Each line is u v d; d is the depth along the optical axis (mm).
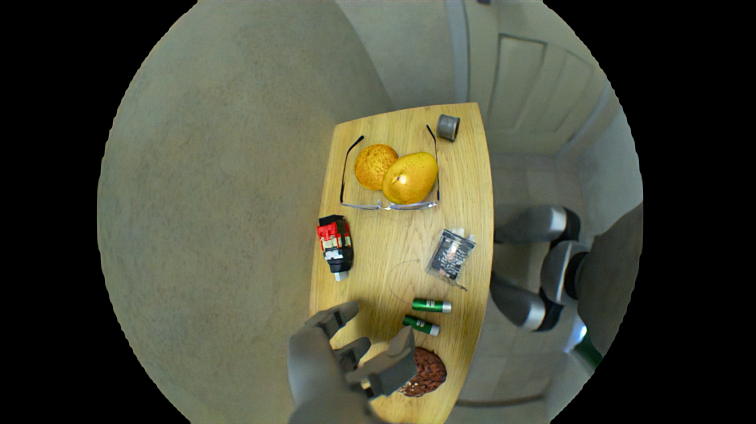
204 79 94
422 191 184
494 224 867
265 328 185
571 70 180
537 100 421
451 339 170
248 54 130
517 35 212
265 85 169
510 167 862
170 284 85
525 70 326
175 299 87
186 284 102
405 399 168
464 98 564
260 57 147
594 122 283
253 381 142
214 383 89
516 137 708
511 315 296
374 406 182
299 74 218
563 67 202
